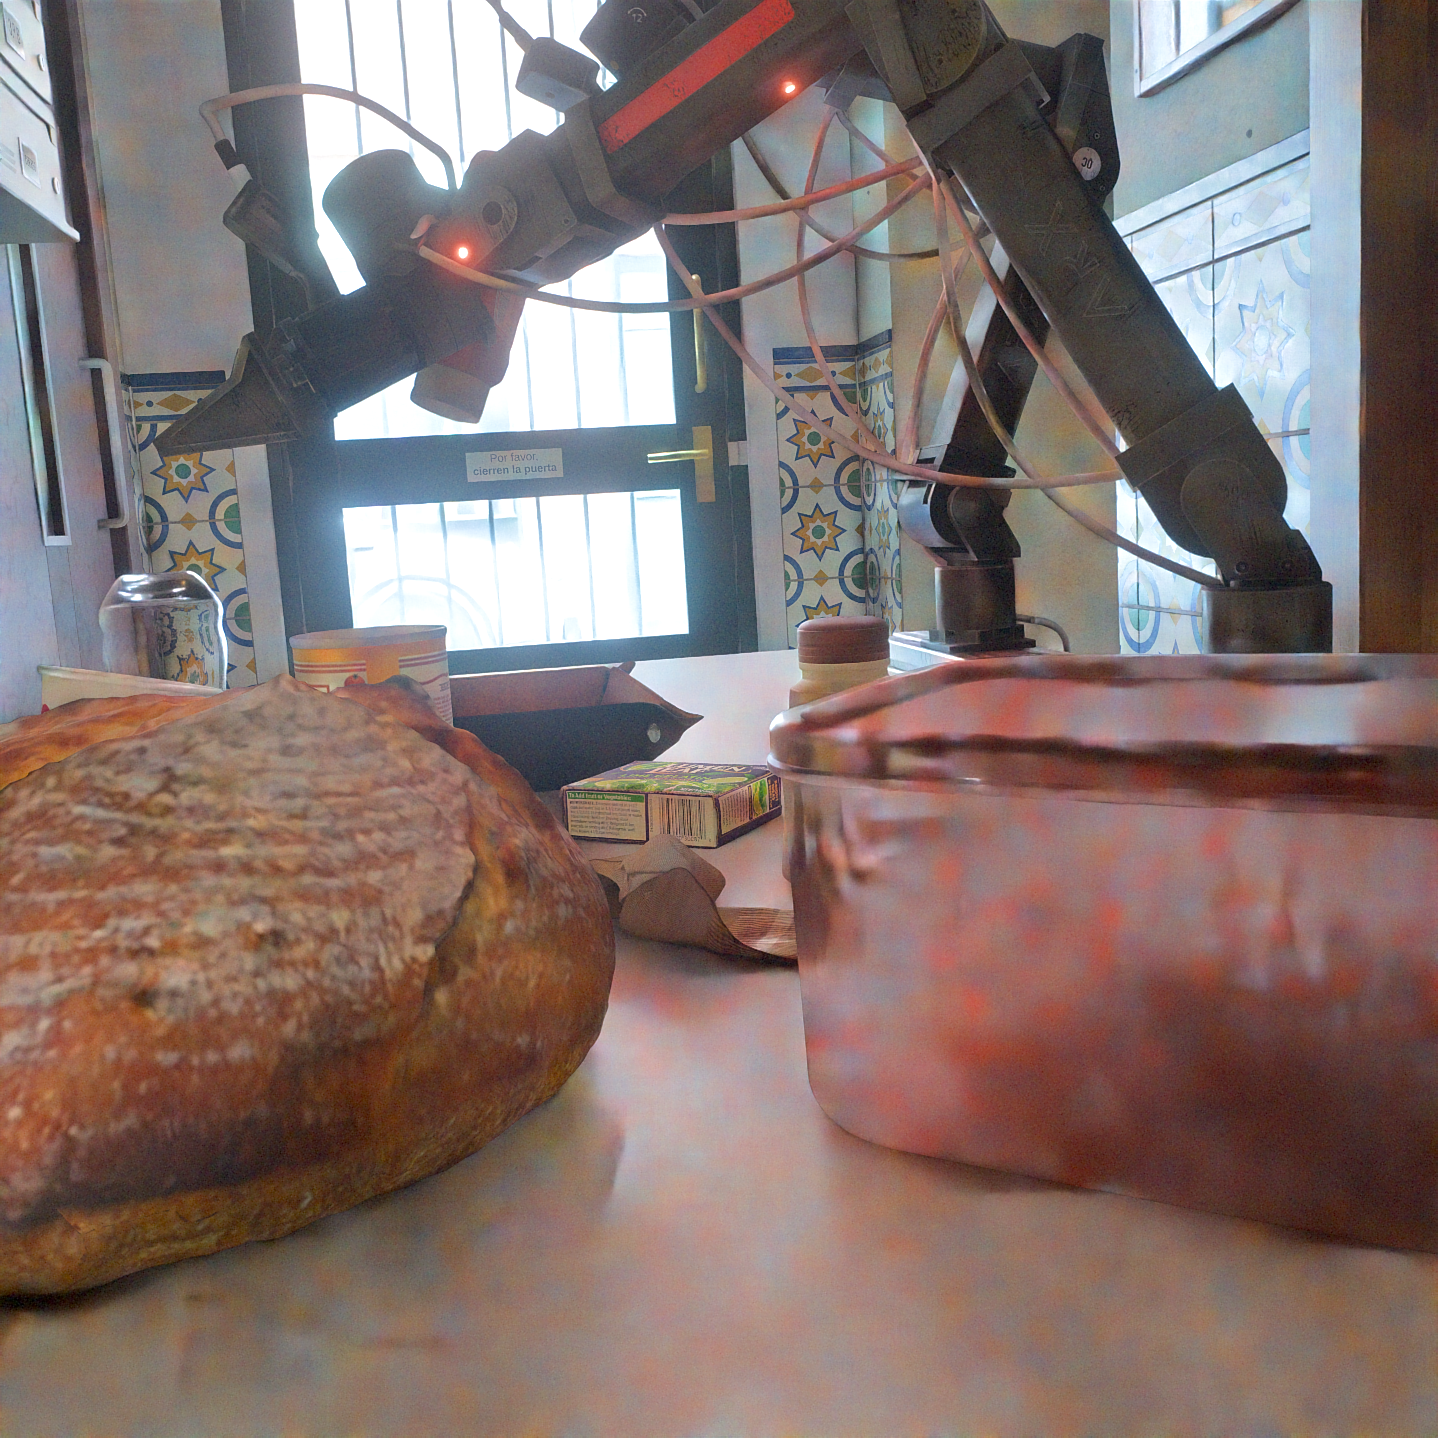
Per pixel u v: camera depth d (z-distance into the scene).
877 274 2.892
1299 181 1.435
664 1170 0.344
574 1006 0.375
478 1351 0.273
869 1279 0.290
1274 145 1.469
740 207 2.992
